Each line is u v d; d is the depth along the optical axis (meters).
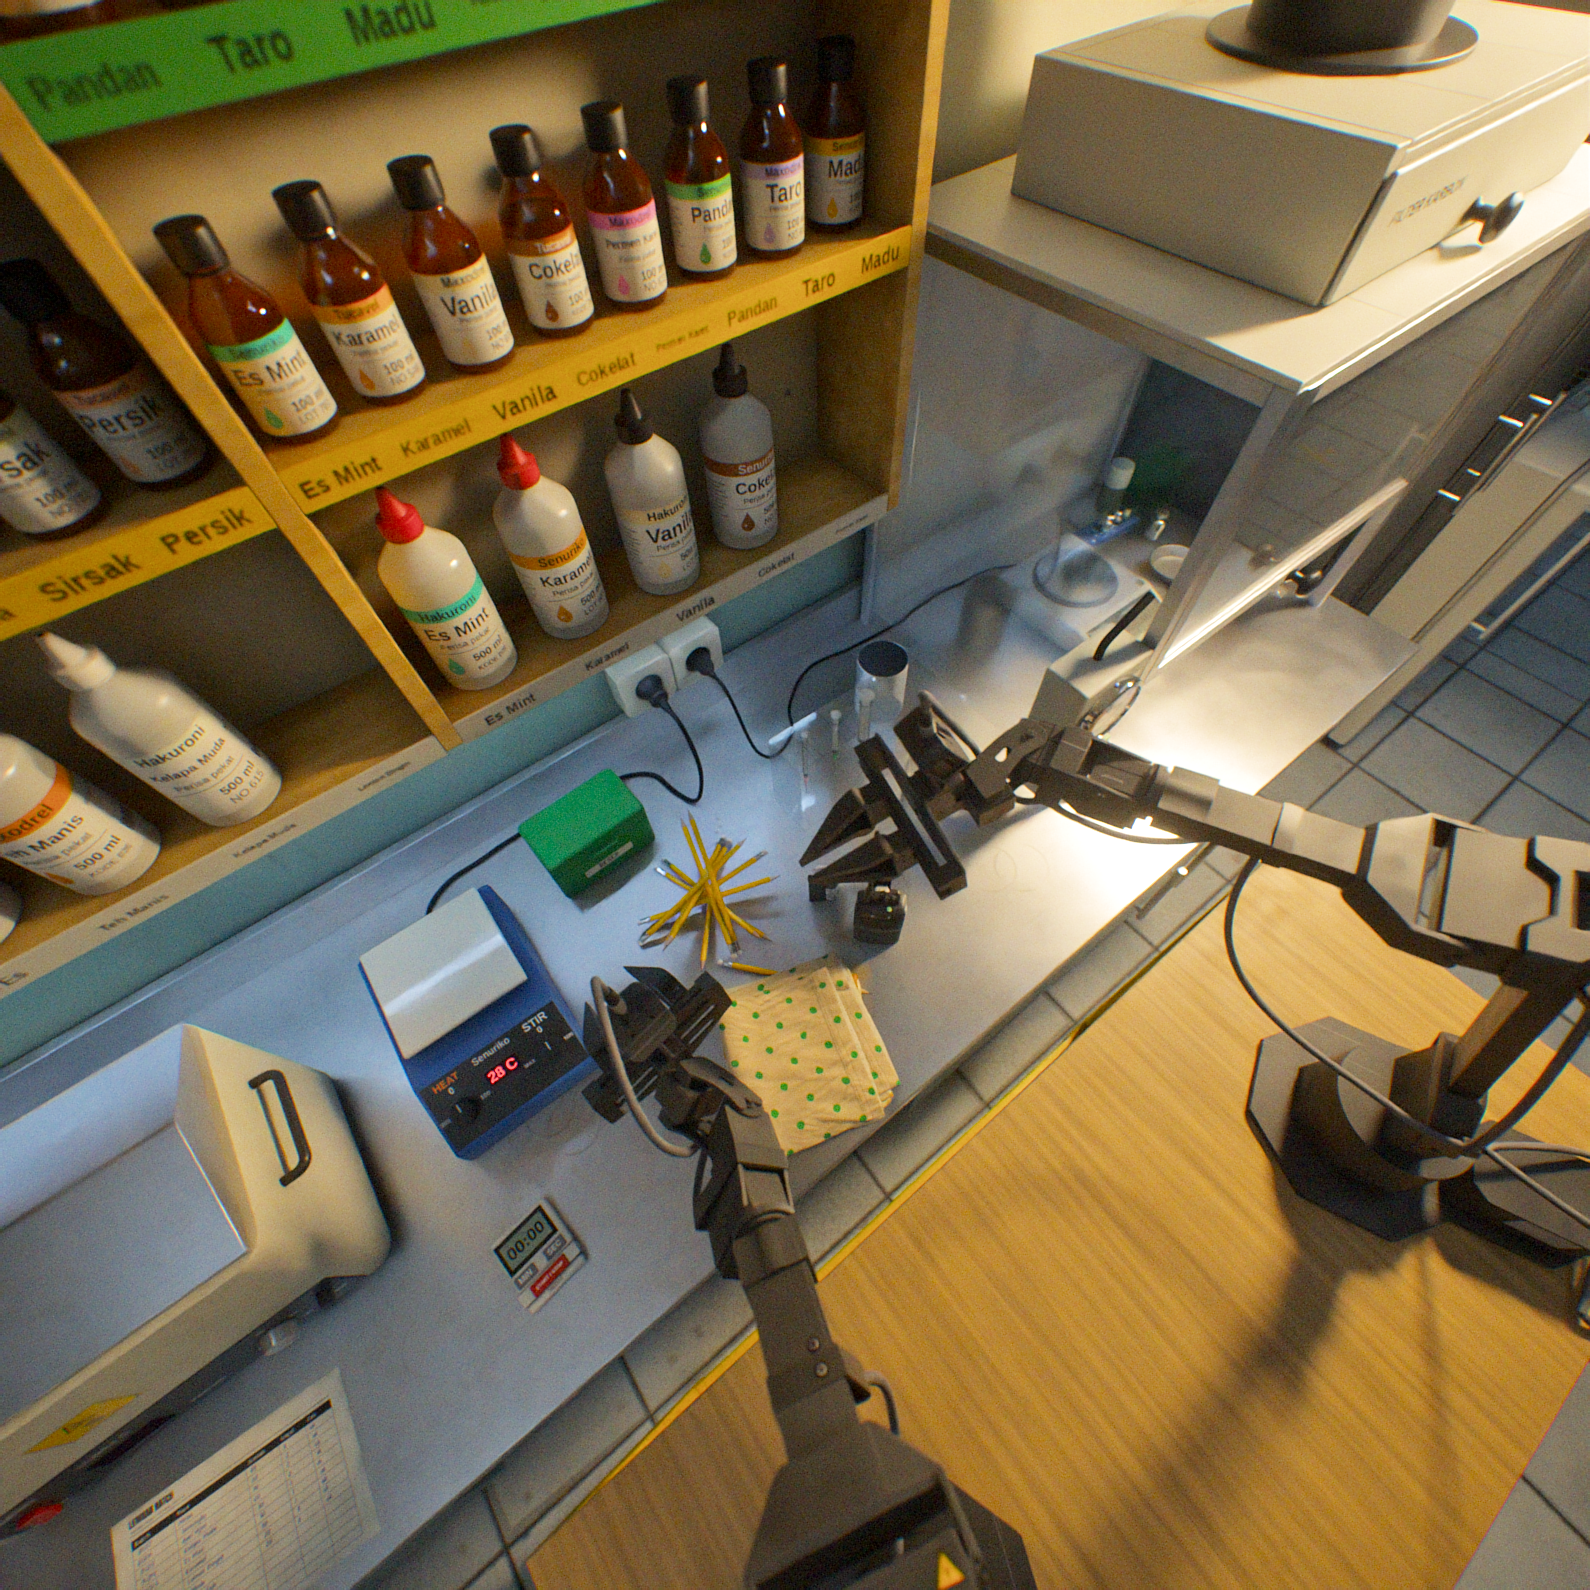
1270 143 0.528
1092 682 0.708
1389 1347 0.655
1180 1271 0.692
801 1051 0.791
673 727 1.060
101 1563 0.607
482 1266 0.710
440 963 0.778
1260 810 0.522
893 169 0.589
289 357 0.439
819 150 0.570
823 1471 0.343
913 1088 0.782
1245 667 1.082
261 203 0.454
